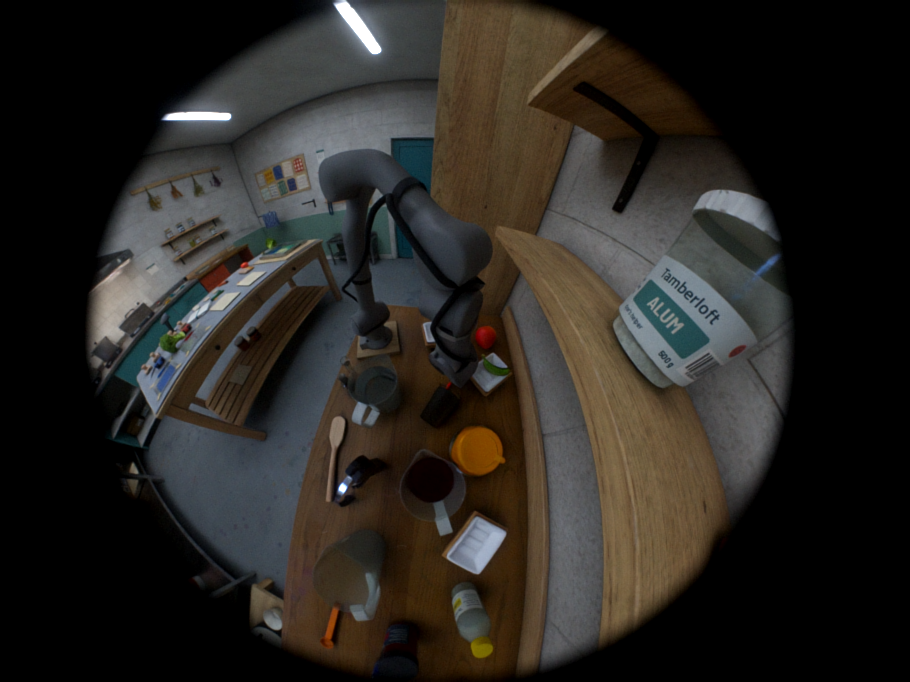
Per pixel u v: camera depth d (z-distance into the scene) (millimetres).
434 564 170
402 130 1183
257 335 1144
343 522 207
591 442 69
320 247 1381
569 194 251
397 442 350
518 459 336
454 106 176
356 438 341
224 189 935
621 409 62
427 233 127
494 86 125
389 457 324
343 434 333
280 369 1257
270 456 762
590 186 187
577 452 206
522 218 392
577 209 239
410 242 128
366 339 489
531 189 319
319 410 1100
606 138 101
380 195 1920
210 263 1189
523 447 356
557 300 127
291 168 1319
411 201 128
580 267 212
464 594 108
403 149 1440
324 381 1268
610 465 51
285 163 1224
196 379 382
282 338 1222
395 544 194
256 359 1034
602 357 87
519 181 309
